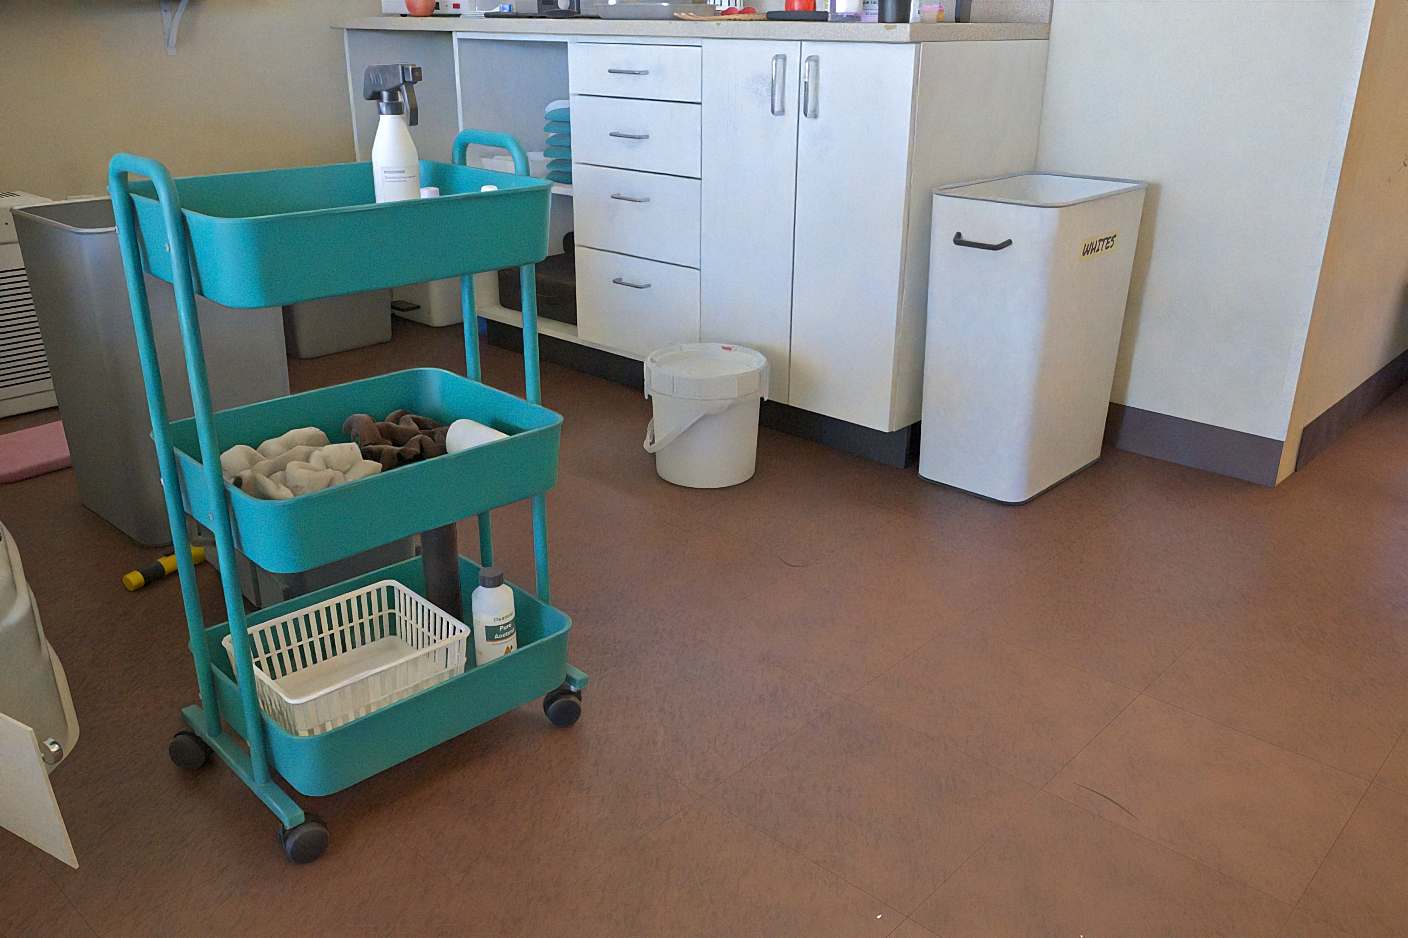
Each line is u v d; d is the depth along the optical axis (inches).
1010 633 71.96
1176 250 95.18
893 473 97.00
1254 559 82.08
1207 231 93.10
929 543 84.16
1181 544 84.33
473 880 51.11
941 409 92.24
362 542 48.97
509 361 127.34
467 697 55.31
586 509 89.47
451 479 51.20
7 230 103.86
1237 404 95.14
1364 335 104.48
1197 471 97.95
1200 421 97.62
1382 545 84.42
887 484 94.71
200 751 57.77
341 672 60.68
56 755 47.05
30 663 57.04
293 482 52.58
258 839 53.54
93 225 86.12
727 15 98.42
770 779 58.03
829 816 55.38
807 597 76.21
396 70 52.85
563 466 97.93
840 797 56.73
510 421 58.78
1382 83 88.01
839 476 96.27
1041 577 79.19
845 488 93.84
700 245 103.53
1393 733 62.18
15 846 52.96
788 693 65.40
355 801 56.17
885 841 53.73
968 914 49.40
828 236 93.39
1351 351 102.39
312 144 136.37
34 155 115.10
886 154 87.66
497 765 58.94
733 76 95.63
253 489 51.25
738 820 55.06
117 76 118.88
